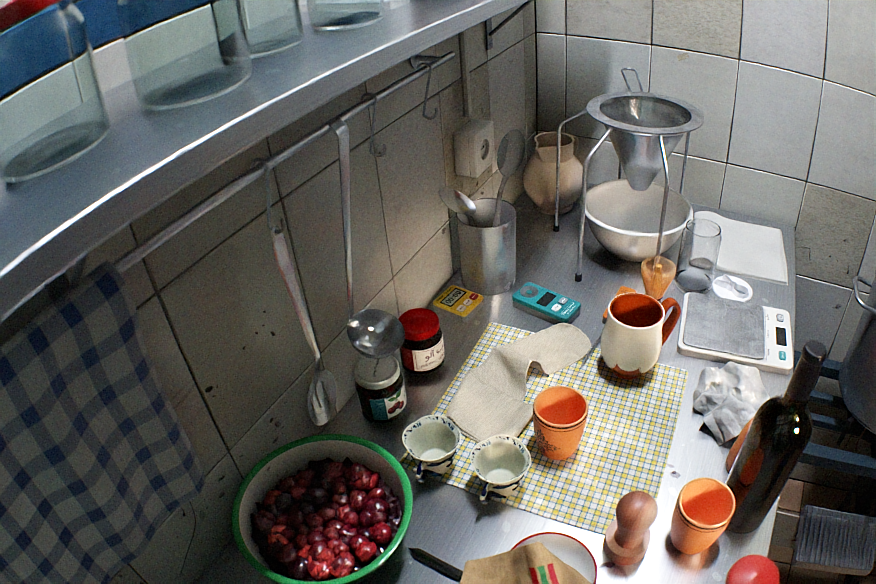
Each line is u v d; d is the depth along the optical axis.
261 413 0.746
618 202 1.261
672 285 1.101
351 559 0.628
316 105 0.385
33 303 0.427
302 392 0.819
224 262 0.634
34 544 0.375
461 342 1.020
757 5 1.019
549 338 1.003
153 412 0.493
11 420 0.358
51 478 0.396
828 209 1.171
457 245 1.178
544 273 1.165
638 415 0.850
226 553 0.705
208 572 0.680
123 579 0.556
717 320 0.975
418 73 0.798
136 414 0.478
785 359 0.883
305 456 0.750
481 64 1.100
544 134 1.317
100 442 0.443
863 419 1.034
